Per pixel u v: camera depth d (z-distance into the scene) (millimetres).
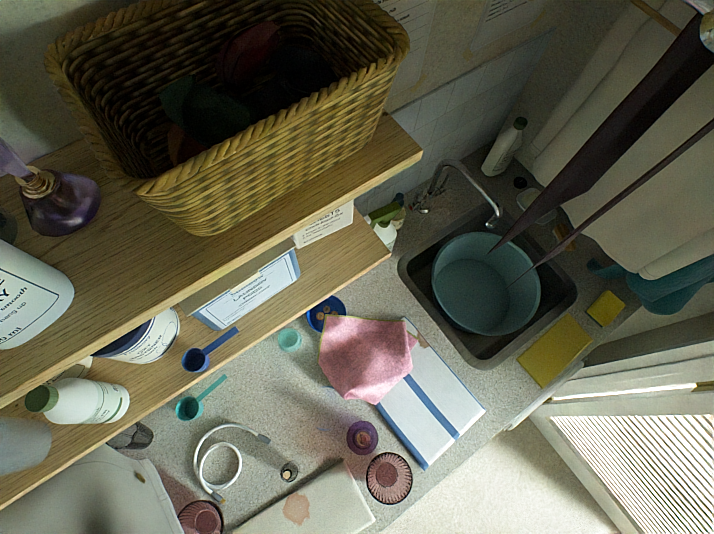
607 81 741
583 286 1078
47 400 453
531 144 983
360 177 425
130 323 361
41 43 345
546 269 1118
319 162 395
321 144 365
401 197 1000
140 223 397
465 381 970
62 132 422
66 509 650
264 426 919
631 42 672
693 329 943
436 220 1151
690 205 713
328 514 843
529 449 1727
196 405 932
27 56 347
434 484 879
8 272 287
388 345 984
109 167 271
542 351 1001
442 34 685
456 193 1190
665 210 765
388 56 319
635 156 762
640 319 1170
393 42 346
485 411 939
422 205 1109
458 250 1210
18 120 385
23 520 634
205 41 399
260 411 932
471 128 1088
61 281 347
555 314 1042
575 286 1075
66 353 344
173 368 630
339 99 319
